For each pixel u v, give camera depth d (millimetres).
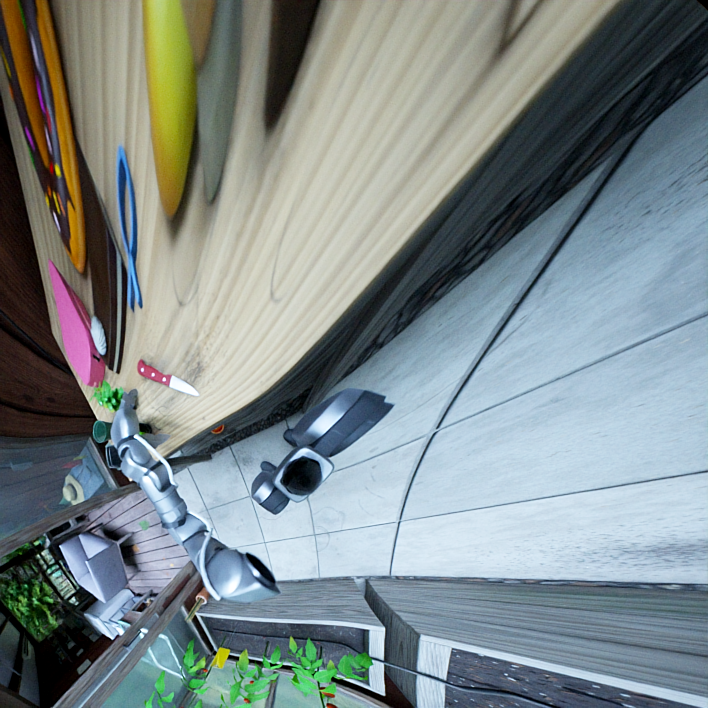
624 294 498
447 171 192
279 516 1064
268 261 230
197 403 348
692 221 477
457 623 634
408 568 783
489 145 188
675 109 462
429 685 725
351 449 666
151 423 446
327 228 212
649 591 651
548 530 634
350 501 757
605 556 639
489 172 219
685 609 614
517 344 526
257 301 240
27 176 352
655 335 511
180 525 347
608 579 662
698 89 458
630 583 658
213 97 214
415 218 198
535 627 607
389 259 204
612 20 190
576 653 562
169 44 214
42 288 430
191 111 230
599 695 592
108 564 1868
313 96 208
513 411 555
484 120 186
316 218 214
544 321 514
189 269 265
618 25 197
